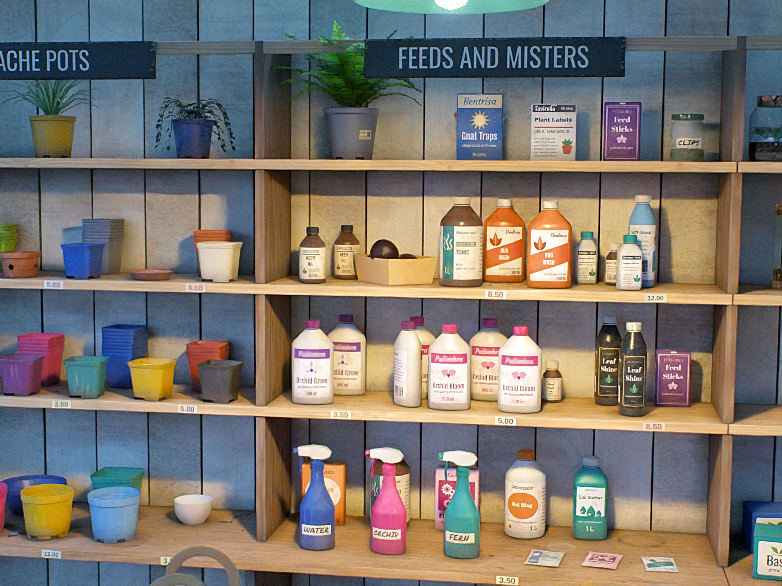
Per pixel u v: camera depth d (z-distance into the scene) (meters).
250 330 3.233
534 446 3.145
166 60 3.191
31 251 3.117
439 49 2.796
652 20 2.996
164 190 3.227
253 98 3.174
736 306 2.763
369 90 2.922
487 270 3.023
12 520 3.161
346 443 3.219
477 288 2.856
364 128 2.934
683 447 3.085
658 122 3.017
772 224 3.002
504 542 3.003
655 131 3.021
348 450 3.220
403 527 2.897
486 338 3.033
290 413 2.941
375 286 2.887
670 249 3.041
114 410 3.011
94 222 3.150
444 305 3.145
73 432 3.339
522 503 3.018
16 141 3.277
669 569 2.794
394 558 2.871
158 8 3.181
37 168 3.276
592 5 3.016
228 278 2.959
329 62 2.905
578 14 3.023
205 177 3.211
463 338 3.146
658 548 2.964
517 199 3.087
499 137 2.892
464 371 2.914
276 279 3.038
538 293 2.821
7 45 2.954
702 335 3.050
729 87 2.811
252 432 3.260
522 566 2.819
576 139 3.054
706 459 3.079
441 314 3.148
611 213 3.057
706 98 2.992
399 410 2.919
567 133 2.862
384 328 3.177
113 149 3.240
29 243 3.300
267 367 2.970
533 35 3.041
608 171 2.771
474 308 3.134
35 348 3.189
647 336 3.073
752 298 2.749
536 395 2.892
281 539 3.014
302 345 2.967
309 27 3.134
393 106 3.116
